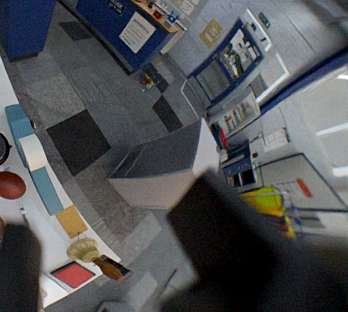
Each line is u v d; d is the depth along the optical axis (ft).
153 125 4.896
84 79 5.511
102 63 6.444
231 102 4.591
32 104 4.291
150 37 4.872
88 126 4.279
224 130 4.621
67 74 5.444
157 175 1.806
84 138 3.986
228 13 3.971
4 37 4.505
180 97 6.711
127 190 2.591
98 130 4.264
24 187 0.659
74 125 4.193
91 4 7.086
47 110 4.296
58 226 0.598
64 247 0.458
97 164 3.523
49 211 0.507
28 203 0.688
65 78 5.293
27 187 0.766
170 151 2.136
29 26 4.134
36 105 4.306
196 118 5.969
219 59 5.599
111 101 5.161
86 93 5.103
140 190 2.197
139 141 4.292
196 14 6.482
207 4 5.404
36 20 4.081
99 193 2.939
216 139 4.323
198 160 1.259
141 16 4.936
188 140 1.866
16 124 0.734
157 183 1.767
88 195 2.868
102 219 2.373
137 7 4.957
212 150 1.428
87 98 4.972
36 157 0.537
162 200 1.649
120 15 5.806
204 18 6.014
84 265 0.298
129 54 5.992
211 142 1.564
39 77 5.012
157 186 1.770
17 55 4.913
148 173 2.099
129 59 6.060
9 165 0.837
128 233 1.931
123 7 5.515
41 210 0.671
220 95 5.720
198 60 7.282
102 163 3.567
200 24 6.469
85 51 6.659
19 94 4.385
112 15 6.184
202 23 6.287
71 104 4.652
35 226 0.571
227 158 3.322
